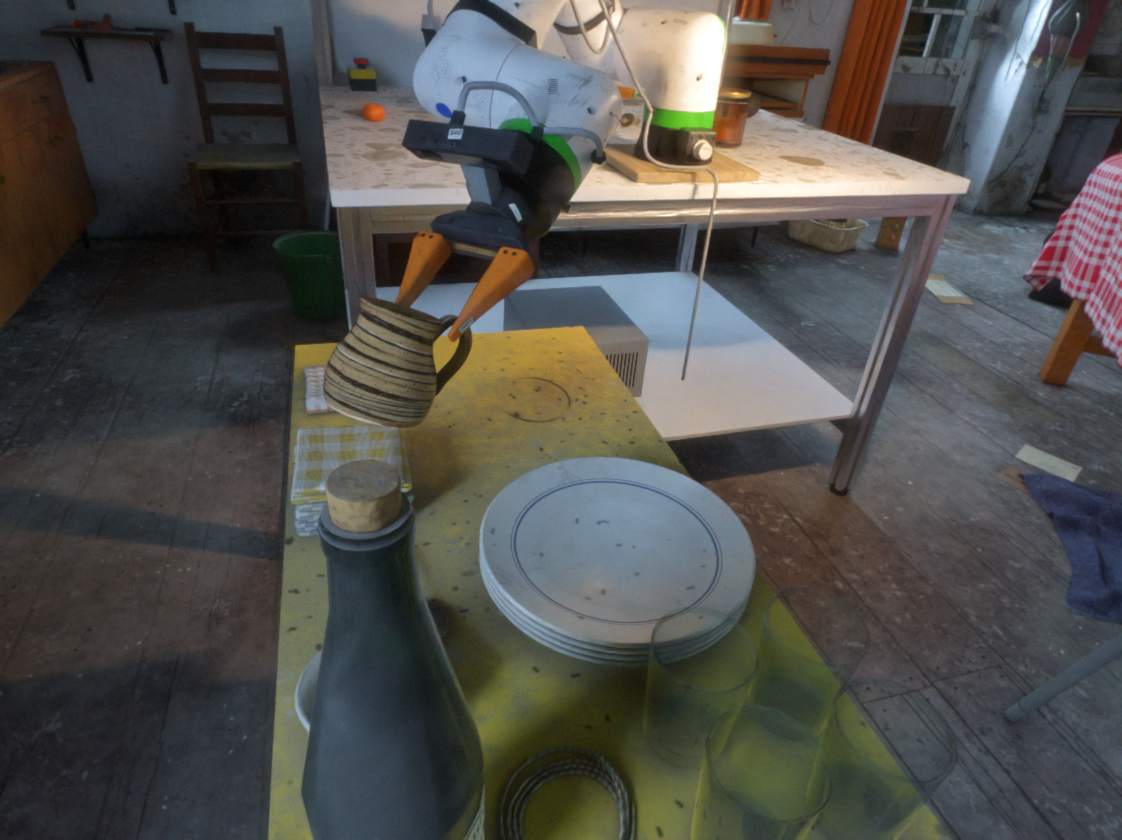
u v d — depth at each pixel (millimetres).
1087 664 1232
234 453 1916
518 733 499
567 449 801
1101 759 1296
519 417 851
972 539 1804
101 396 2114
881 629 1527
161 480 1799
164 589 1496
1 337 2382
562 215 1272
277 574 1555
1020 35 4128
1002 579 1685
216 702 1279
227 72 2949
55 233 2611
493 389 905
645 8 1287
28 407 2041
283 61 2968
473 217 692
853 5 3622
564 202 722
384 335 602
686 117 1297
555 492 680
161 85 2983
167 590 1494
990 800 1214
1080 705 1392
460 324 640
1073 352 2503
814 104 3858
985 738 1315
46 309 2588
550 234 3698
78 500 1719
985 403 2422
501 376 936
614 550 625
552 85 721
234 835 1089
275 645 1394
